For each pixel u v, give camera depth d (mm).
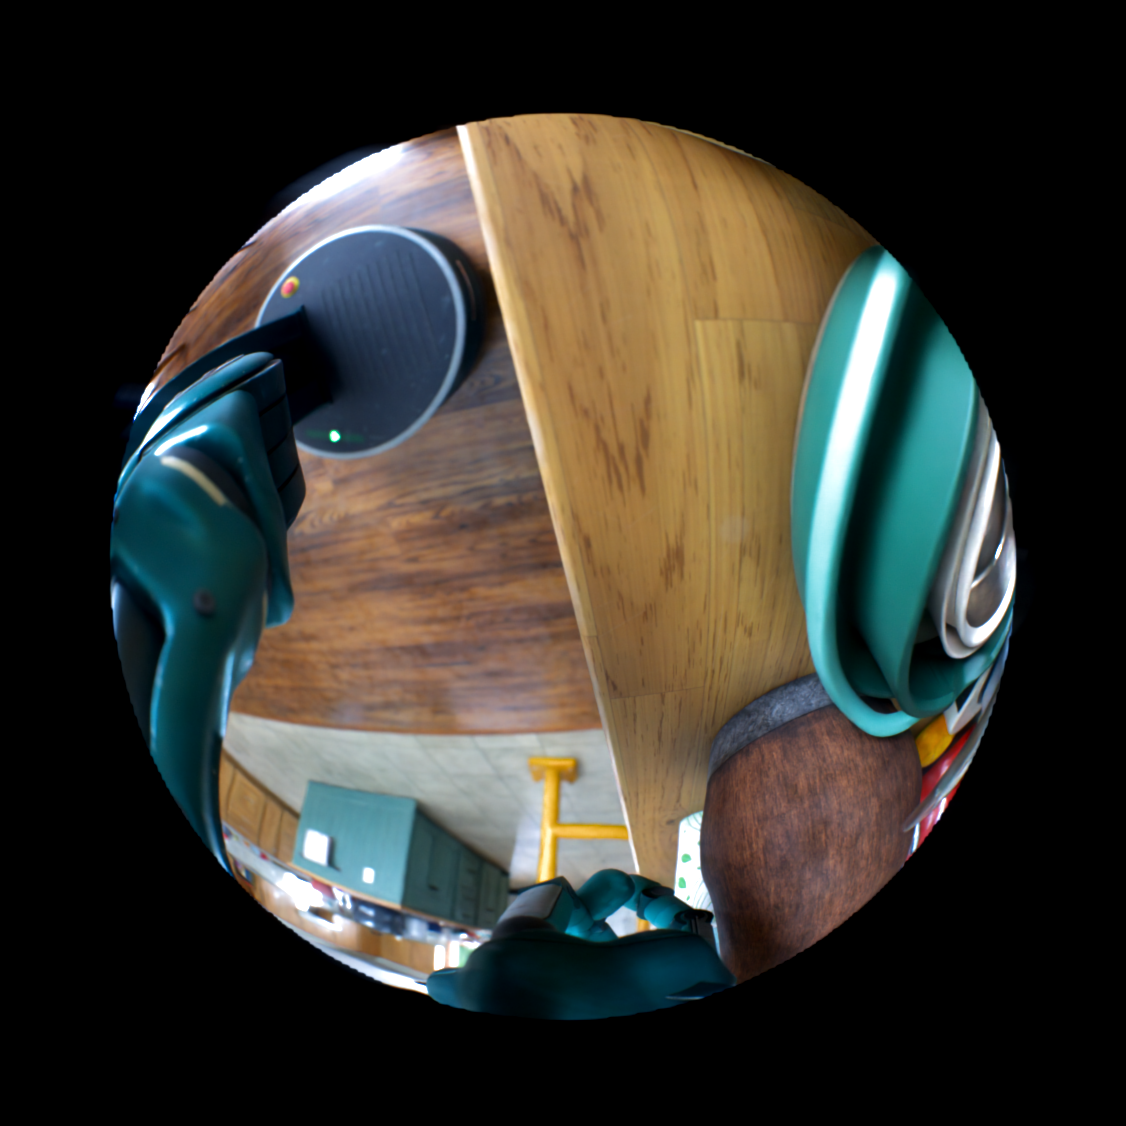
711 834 160
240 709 2119
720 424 116
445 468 1122
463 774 2187
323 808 2464
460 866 2811
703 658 175
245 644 79
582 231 84
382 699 1783
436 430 1057
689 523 137
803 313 91
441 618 1452
